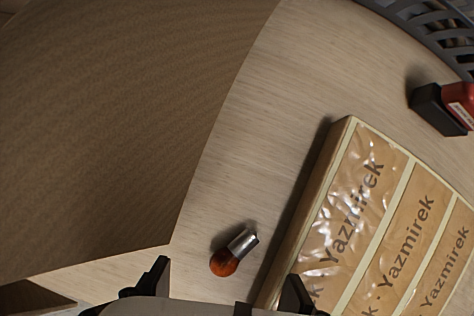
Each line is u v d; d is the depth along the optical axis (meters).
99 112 0.053
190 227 0.198
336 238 0.169
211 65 0.079
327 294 0.187
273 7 0.078
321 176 0.155
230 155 0.177
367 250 0.174
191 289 0.221
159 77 0.063
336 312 0.194
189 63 0.069
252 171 0.182
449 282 0.186
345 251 0.173
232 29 0.072
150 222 0.107
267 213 0.196
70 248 0.071
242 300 0.227
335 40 0.134
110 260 0.207
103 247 0.086
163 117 0.077
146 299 0.088
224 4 0.057
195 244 0.204
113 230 0.087
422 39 0.111
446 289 0.189
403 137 0.168
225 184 0.186
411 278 0.183
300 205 0.183
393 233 0.168
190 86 0.078
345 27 0.126
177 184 0.111
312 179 0.173
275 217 0.197
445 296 0.192
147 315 0.080
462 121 0.119
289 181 0.186
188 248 0.206
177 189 0.113
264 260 0.212
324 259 0.175
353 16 0.119
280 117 0.165
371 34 0.127
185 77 0.073
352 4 0.111
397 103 0.156
